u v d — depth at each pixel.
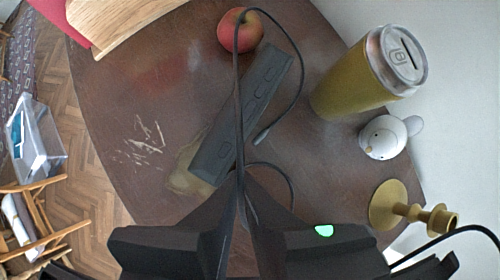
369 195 0.279
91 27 0.182
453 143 0.211
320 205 0.269
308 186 0.269
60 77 0.997
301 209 0.266
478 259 0.183
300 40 0.285
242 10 0.217
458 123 0.189
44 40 0.976
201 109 0.261
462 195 0.219
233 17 0.216
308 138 0.274
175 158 0.252
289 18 0.286
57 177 0.867
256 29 0.224
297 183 0.268
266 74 0.193
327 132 0.278
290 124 0.273
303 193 0.268
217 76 0.267
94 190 0.991
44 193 0.914
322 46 0.288
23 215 0.494
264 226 0.069
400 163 0.290
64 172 0.963
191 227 0.063
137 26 0.248
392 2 0.187
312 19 0.291
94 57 0.235
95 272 0.925
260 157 0.265
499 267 0.117
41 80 0.965
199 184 0.254
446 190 0.256
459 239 0.242
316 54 0.286
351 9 0.259
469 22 0.107
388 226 0.270
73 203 0.956
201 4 0.272
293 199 0.255
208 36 0.269
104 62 0.248
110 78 0.248
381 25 0.230
